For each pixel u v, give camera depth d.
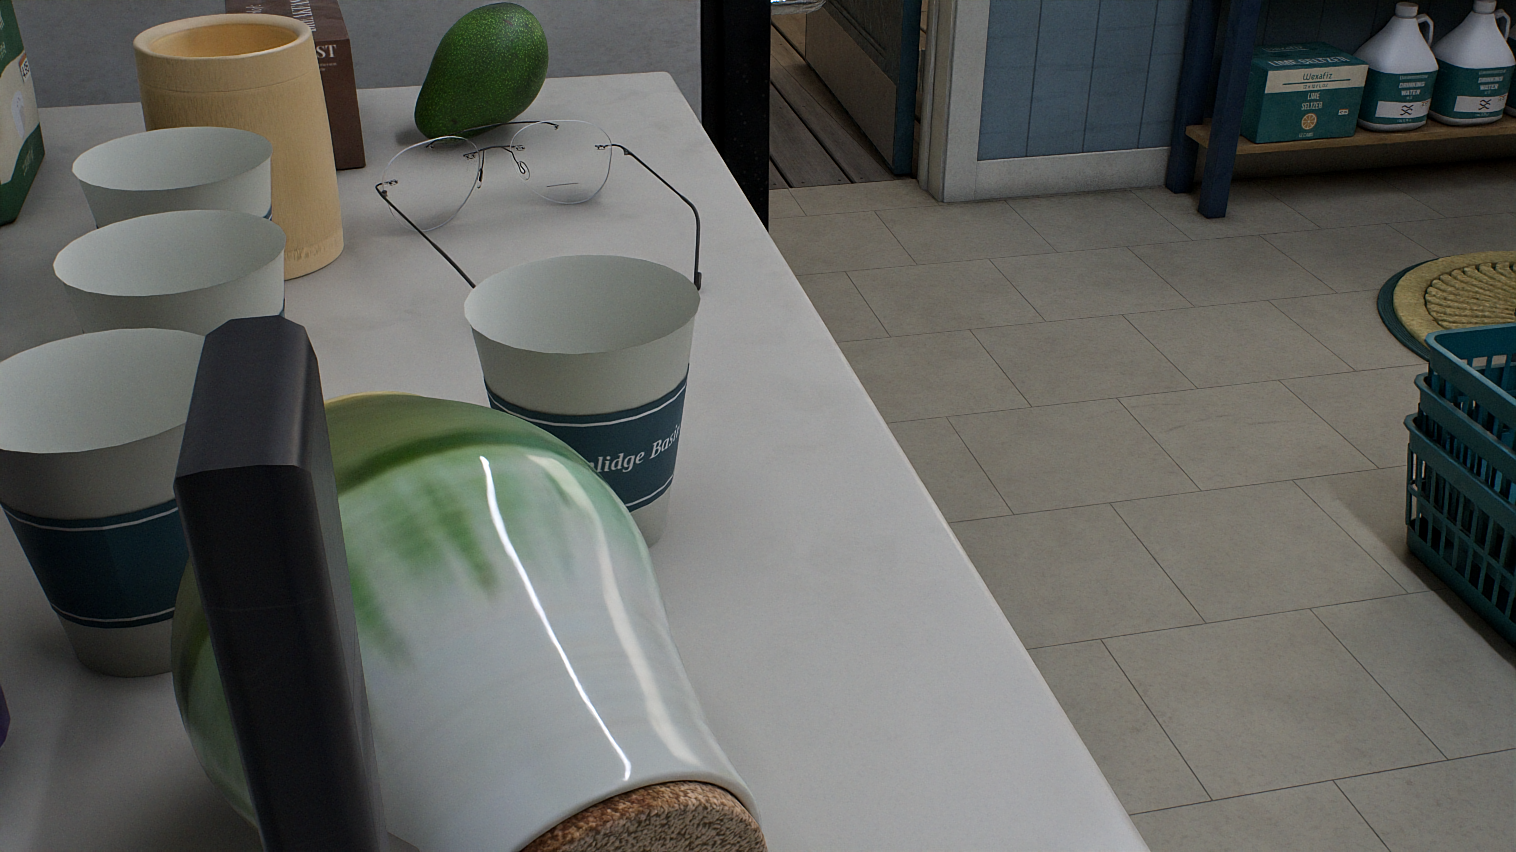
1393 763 1.750
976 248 3.092
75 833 0.413
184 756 0.441
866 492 0.571
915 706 0.463
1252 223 3.226
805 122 3.814
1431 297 2.854
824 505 0.563
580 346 0.551
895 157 3.429
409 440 0.357
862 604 0.509
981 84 3.199
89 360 0.483
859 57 3.658
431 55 1.123
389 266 0.755
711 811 0.317
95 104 1.085
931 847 0.411
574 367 0.475
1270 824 1.662
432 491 0.344
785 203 3.307
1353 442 2.405
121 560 0.443
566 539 0.352
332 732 0.126
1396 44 3.195
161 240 0.574
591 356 0.473
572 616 0.336
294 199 0.723
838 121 3.814
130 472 0.427
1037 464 2.337
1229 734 1.792
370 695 0.322
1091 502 2.241
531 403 0.488
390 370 0.656
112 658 0.467
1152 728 1.800
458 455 0.355
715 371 0.658
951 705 0.463
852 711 0.461
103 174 0.641
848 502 0.565
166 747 0.444
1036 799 0.428
